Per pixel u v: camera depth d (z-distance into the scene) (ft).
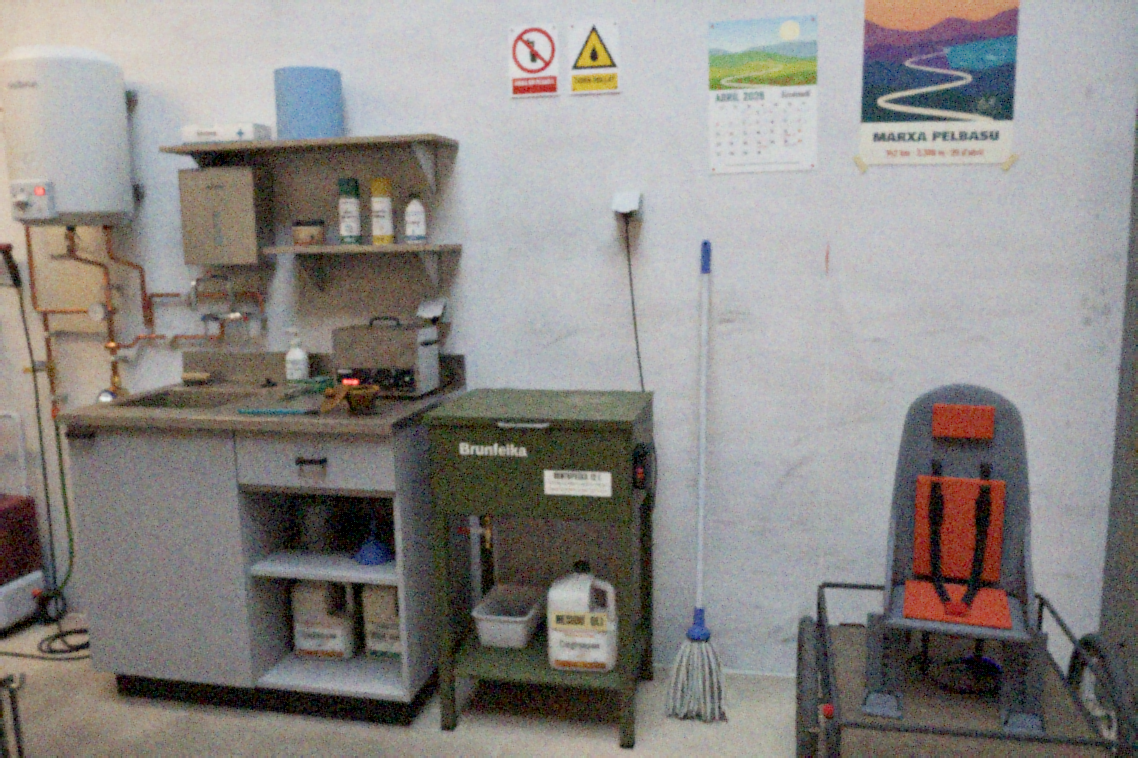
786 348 8.797
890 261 8.480
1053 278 8.210
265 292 9.842
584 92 8.808
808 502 8.978
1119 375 8.199
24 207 8.869
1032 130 8.061
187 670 8.535
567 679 8.047
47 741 8.145
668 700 8.471
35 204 8.838
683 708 8.384
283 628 8.915
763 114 8.509
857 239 8.511
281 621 8.877
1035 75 7.988
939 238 8.361
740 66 8.486
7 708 8.736
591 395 8.673
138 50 9.724
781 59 8.402
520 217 9.140
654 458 9.231
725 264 8.796
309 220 9.117
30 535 10.516
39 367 10.593
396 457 7.822
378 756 7.888
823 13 8.272
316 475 7.937
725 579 9.270
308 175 9.537
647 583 9.022
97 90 8.990
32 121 8.760
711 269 8.831
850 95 8.332
